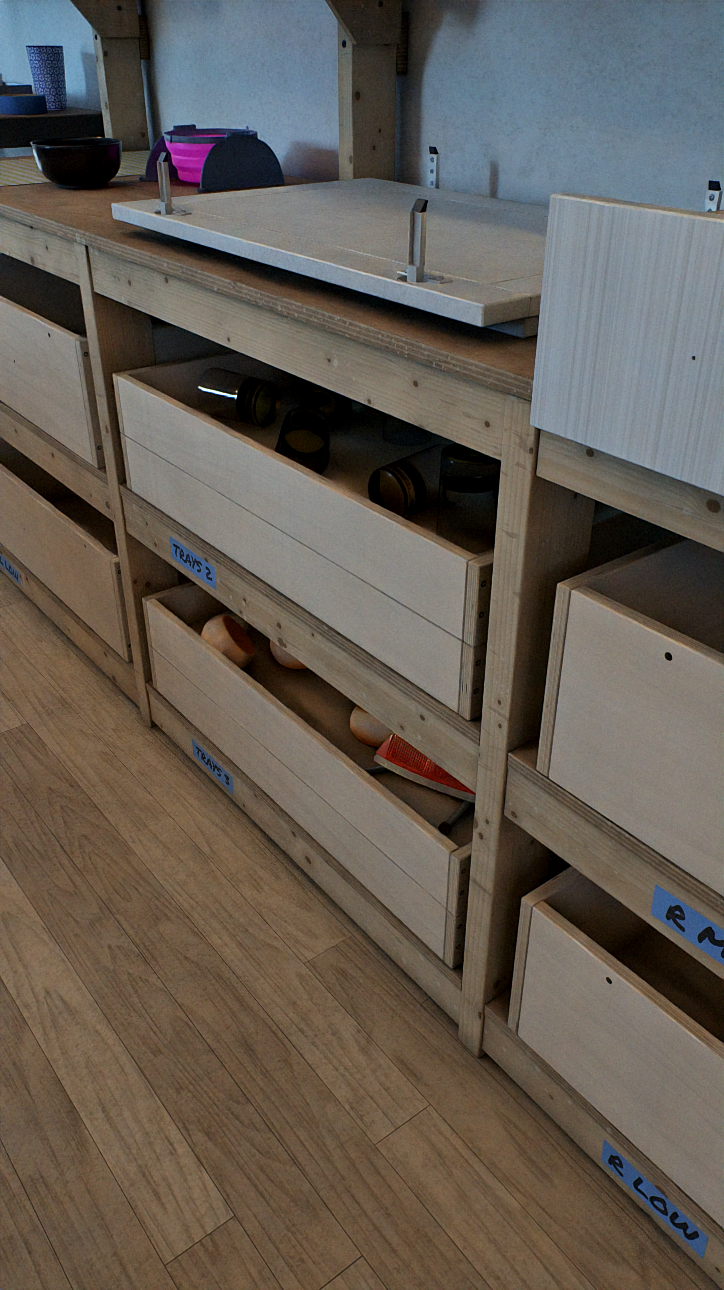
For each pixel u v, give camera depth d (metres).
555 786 0.954
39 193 1.674
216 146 1.677
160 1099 1.198
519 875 1.115
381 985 1.338
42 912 1.449
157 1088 1.210
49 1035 1.274
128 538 1.632
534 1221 1.076
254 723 1.468
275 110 1.887
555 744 0.936
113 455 1.556
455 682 1.036
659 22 1.235
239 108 1.975
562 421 0.761
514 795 1.014
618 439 0.724
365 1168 1.125
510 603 0.918
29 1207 1.091
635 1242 1.058
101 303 1.445
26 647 2.066
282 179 1.775
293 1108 1.187
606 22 1.291
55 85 2.344
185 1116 1.179
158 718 1.786
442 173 1.599
